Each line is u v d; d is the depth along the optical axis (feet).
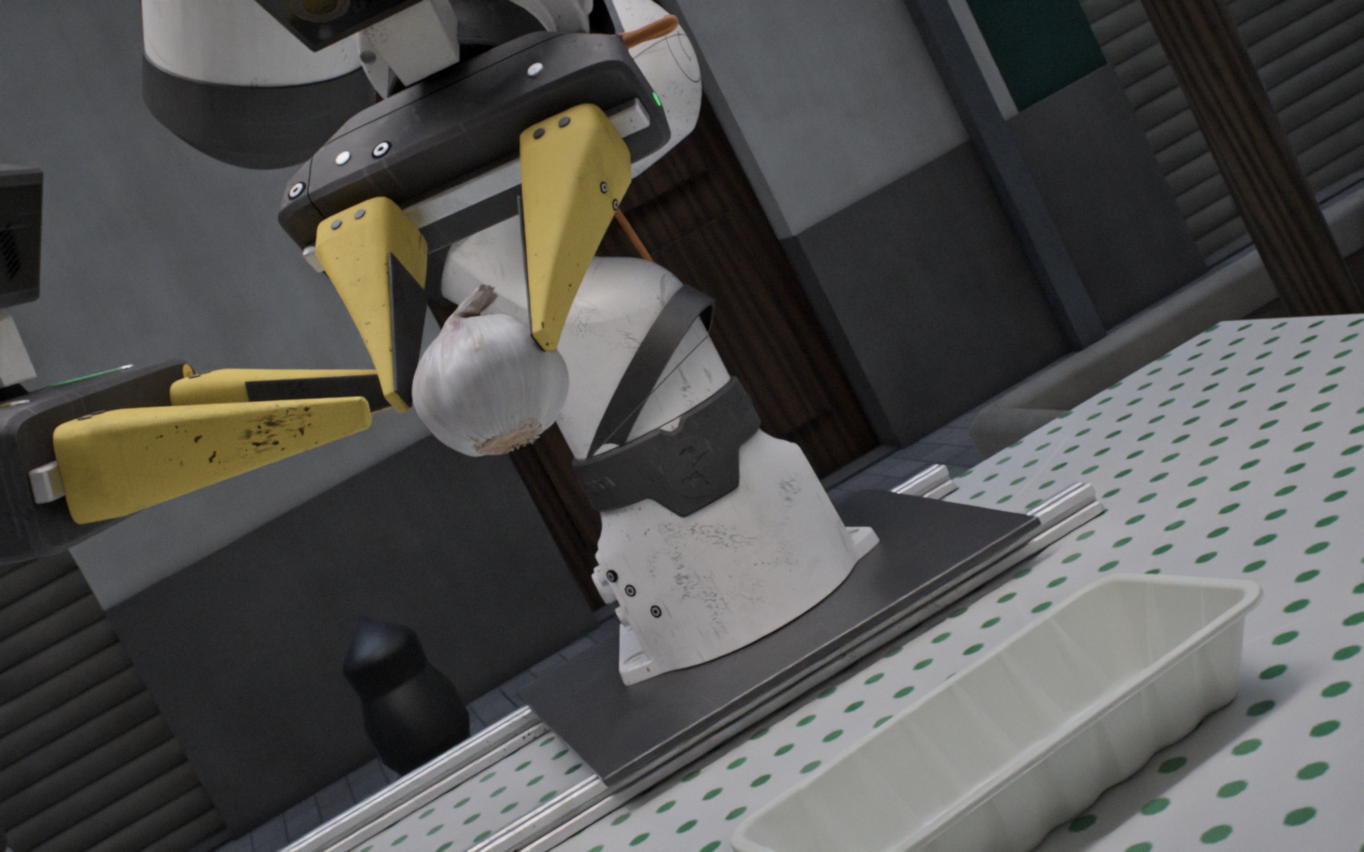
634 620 3.835
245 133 2.608
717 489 3.723
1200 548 3.254
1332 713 2.443
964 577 3.644
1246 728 2.521
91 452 1.858
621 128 2.106
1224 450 3.709
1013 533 3.574
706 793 3.308
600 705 3.840
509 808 3.796
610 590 4.063
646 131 2.137
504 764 4.117
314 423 1.907
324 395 2.118
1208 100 9.165
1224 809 2.341
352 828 4.088
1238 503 3.377
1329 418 3.581
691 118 3.666
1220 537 3.257
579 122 2.058
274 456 1.903
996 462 4.488
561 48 2.118
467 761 4.150
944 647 3.418
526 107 2.101
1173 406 4.192
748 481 3.766
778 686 3.550
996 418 10.196
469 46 2.192
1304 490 3.275
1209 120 9.205
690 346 3.755
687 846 3.114
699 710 3.476
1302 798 2.274
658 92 3.566
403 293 2.082
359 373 2.115
